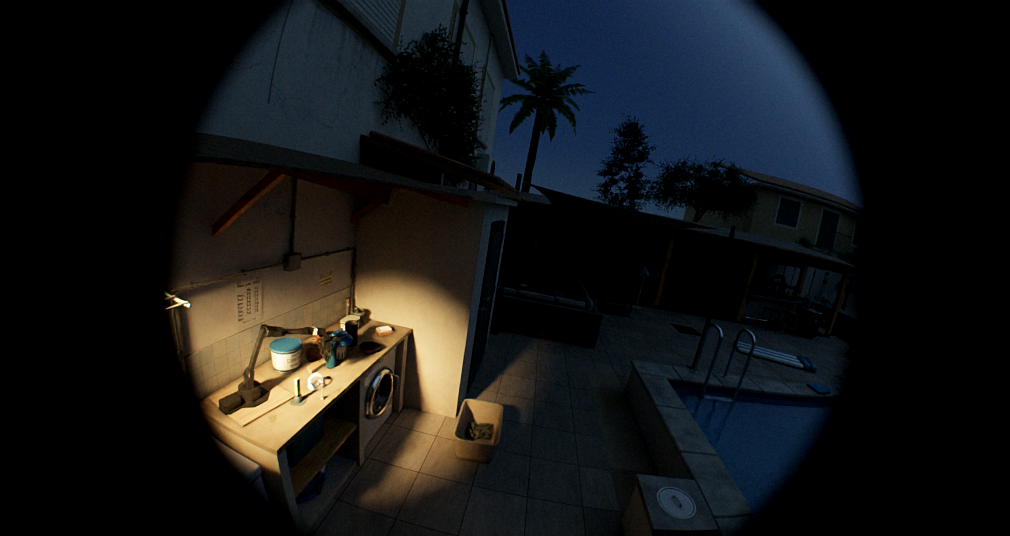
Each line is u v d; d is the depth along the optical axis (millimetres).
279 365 1863
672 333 6814
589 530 2050
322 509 1793
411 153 2603
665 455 2642
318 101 2027
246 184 1603
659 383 3490
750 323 8706
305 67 1822
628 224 8463
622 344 5747
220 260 1512
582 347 5329
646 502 1838
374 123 2787
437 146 4453
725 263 4743
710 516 1721
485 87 6316
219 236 1483
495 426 3030
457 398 3034
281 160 799
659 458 2736
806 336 8181
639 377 3620
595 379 4319
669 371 3835
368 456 2388
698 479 2066
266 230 1818
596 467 2701
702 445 2463
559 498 2315
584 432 3174
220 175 1417
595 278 11497
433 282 2857
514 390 3749
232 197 1525
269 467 1350
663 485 1995
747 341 7003
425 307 2906
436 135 4143
